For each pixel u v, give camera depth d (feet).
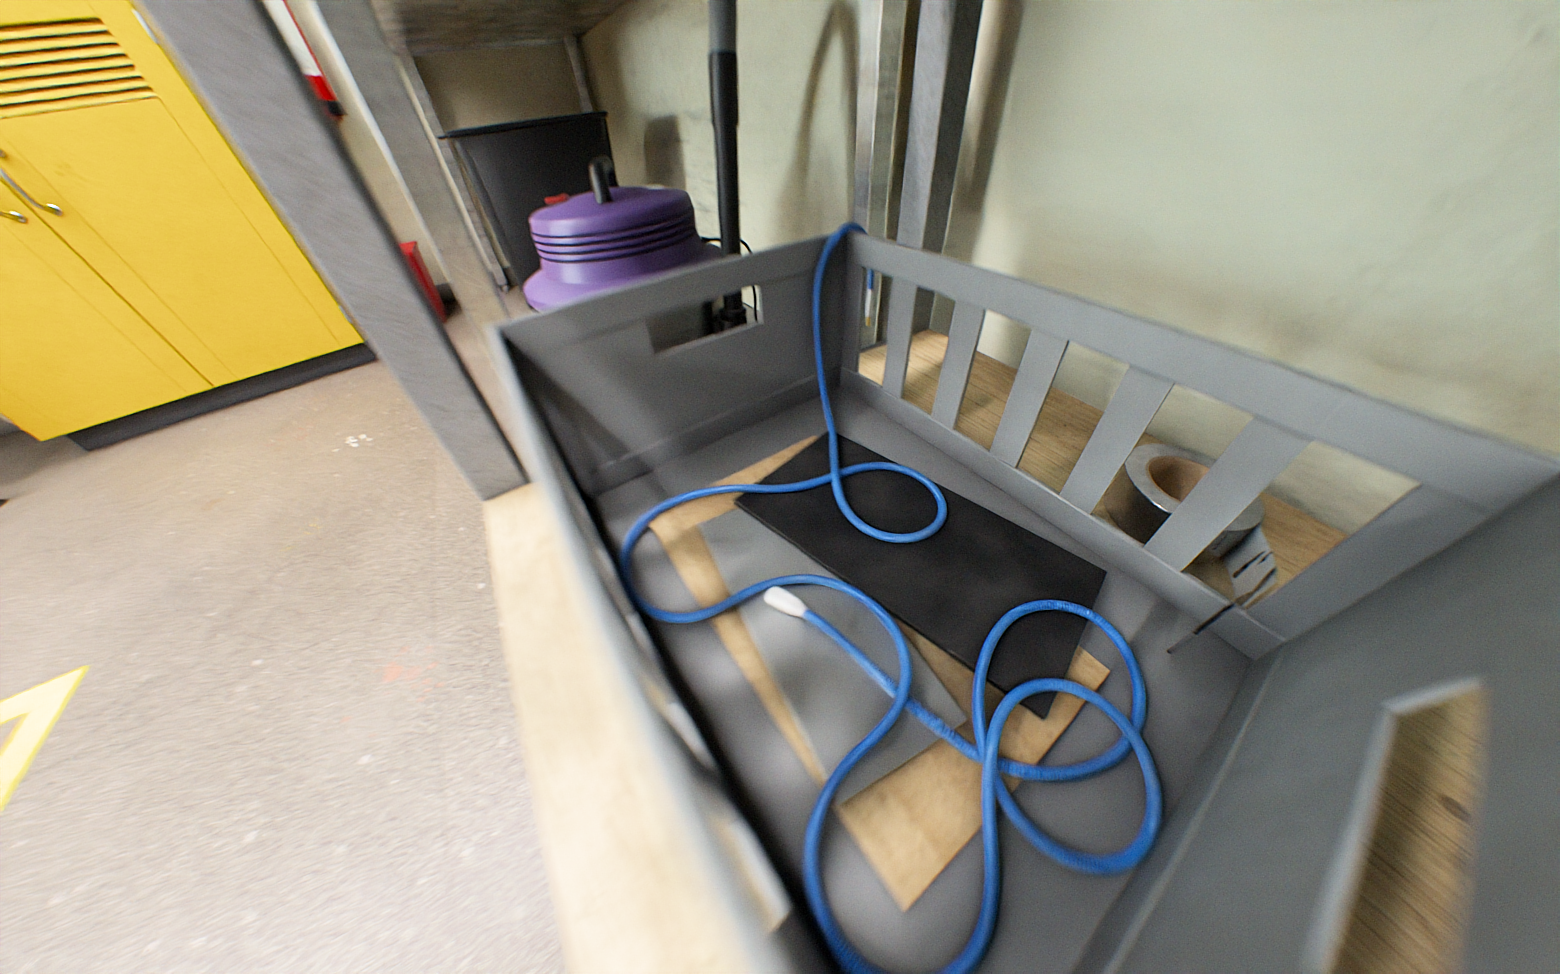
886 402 1.359
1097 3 1.074
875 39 1.464
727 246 1.975
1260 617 0.709
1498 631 0.333
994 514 1.008
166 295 2.941
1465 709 0.670
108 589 2.055
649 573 0.988
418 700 1.584
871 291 1.366
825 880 0.571
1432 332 0.830
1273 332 1.066
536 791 0.697
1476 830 0.242
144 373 3.090
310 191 0.703
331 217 0.739
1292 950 0.290
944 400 1.157
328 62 3.572
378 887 1.158
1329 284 0.940
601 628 0.326
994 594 0.849
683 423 1.228
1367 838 0.563
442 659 1.710
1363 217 0.851
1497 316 0.748
